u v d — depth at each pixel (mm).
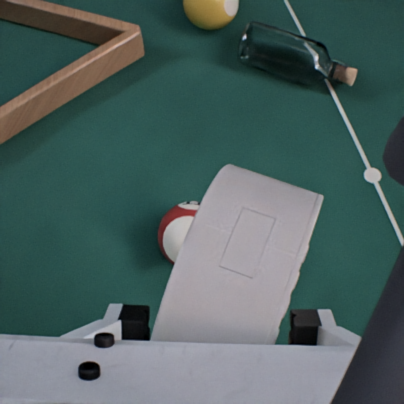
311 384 168
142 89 572
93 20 569
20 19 613
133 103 567
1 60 607
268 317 210
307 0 597
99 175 540
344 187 511
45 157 554
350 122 536
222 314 213
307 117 542
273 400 161
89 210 528
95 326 221
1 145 565
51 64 597
